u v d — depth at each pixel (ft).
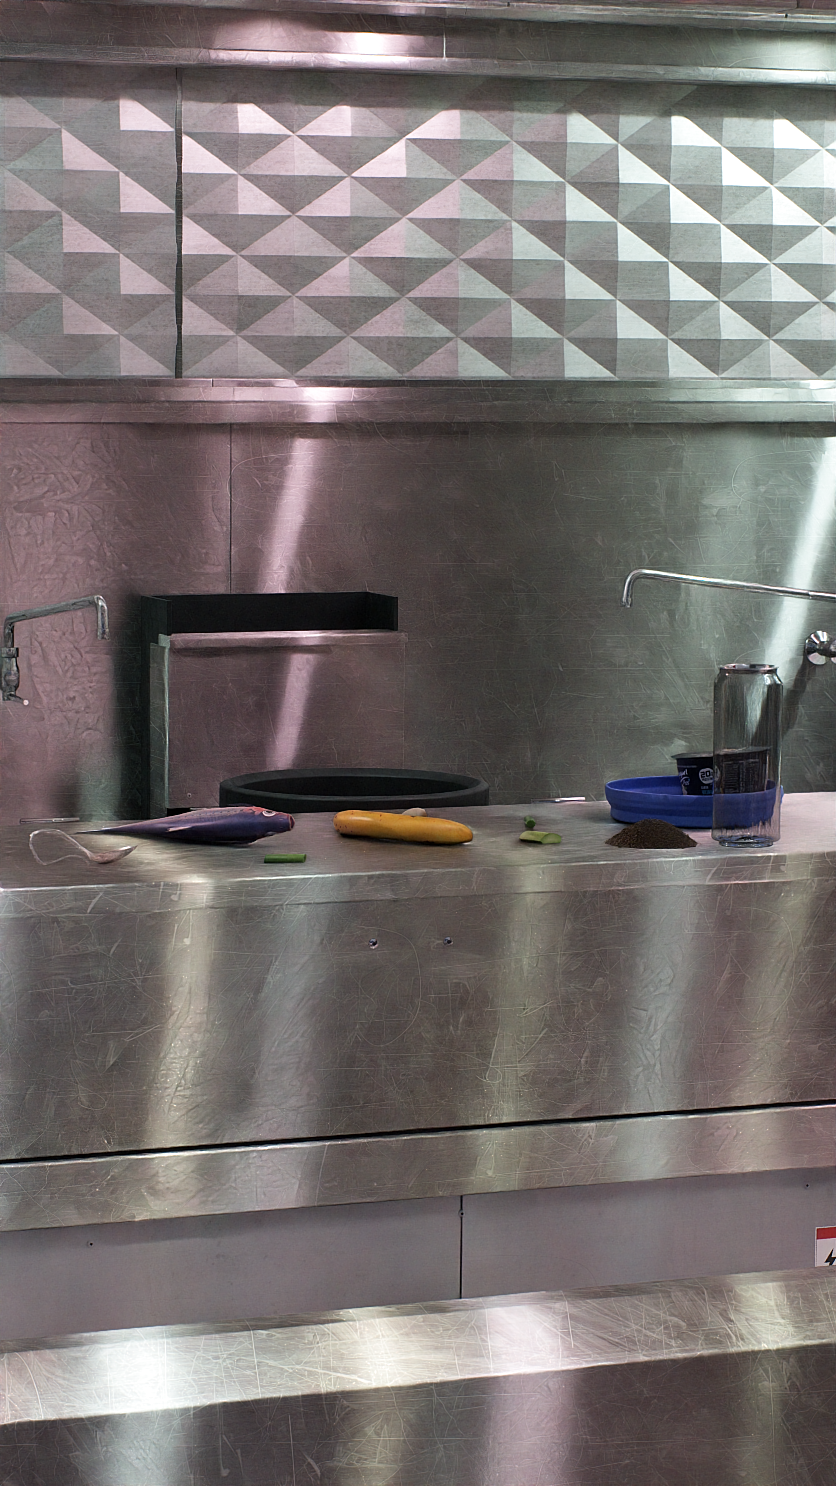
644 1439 9.244
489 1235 11.616
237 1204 11.252
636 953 11.663
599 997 11.632
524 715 20.963
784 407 21.244
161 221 20.370
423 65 20.293
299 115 20.584
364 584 20.548
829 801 13.142
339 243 20.744
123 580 20.056
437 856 11.660
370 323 20.855
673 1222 11.840
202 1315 11.303
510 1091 11.555
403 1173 11.435
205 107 20.394
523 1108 11.576
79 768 20.069
